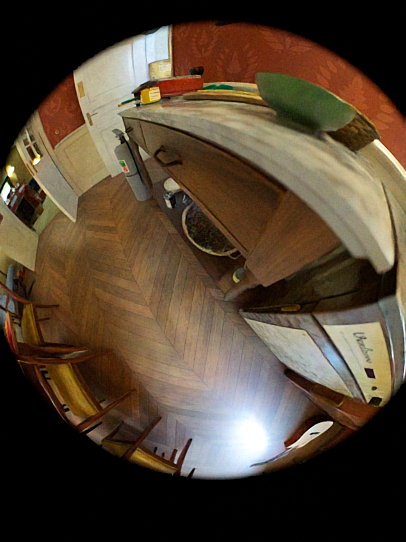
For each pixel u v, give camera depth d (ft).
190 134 0.474
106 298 2.638
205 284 2.963
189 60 0.814
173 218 2.908
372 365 0.176
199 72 1.019
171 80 0.682
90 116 1.772
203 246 2.622
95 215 3.784
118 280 2.871
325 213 0.202
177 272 3.054
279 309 0.951
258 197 0.405
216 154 0.431
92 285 2.731
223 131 0.241
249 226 0.544
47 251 3.003
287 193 0.289
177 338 2.423
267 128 0.207
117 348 2.134
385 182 0.513
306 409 1.354
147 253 3.226
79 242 3.278
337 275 0.586
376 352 0.174
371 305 0.219
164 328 2.496
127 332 2.355
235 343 2.424
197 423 1.382
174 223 2.849
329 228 0.236
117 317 2.476
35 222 3.826
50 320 1.885
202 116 0.254
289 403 1.588
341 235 0.192
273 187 0.324
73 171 3.293
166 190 3.235
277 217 0.365
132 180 3.203
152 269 3.054
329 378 0.564
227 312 2.714
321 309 0.480
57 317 2.042
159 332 2.447
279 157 0.189
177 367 2.127
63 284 2.579
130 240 3.370
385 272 0.207
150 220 3.672
